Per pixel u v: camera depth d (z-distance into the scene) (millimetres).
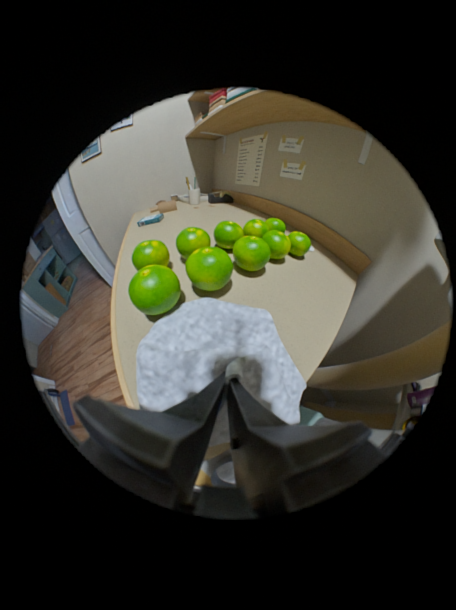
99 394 400
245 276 180
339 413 306
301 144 140
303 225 351
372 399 262
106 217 349
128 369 85
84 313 729
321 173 183
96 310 792
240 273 183
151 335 98
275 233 176
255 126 152
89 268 1145
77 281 952
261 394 79
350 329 363
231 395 54
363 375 169
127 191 333
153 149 212
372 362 162
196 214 359
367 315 281
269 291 167
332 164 133
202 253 116
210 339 113
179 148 286
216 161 449
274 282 180
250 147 262
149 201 478
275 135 158
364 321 297
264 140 200
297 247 207
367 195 120
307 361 114
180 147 283
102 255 599
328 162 137
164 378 73
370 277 234
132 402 68
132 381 80
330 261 268
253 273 186
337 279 220
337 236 269
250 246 143
